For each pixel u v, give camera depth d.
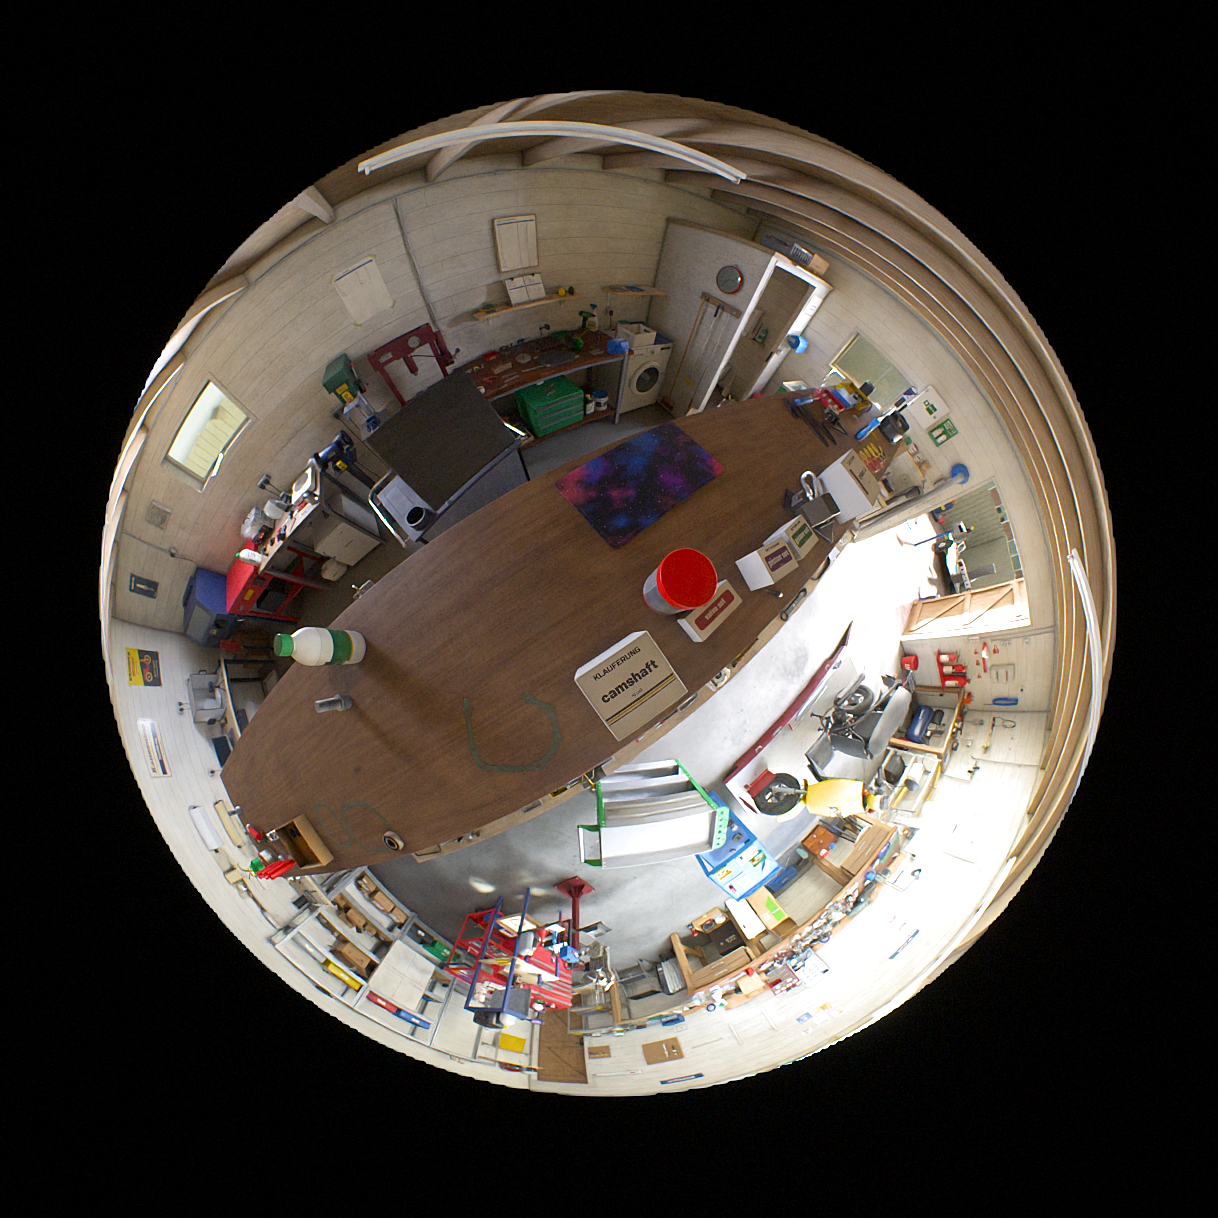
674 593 0.269
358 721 0.273
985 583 1.844
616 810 1.116
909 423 1.118
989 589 1.088
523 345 1.481
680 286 1.218
